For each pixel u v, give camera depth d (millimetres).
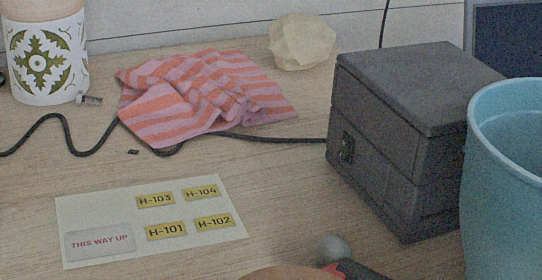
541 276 410
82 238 553
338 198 633
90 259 532
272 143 715
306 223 595
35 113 740
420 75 591
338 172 659
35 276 509
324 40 869
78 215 582
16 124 716
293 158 691
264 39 974
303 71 883
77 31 743
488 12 836
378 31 1088
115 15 880
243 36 983
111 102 774
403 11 1090
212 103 762
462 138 527
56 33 718
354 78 600
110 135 708
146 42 920
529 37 880
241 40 965
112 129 714
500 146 528
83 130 714
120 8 878
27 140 688
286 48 853
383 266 549
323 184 652
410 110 529
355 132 613
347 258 494
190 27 938
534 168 544
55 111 747
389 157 564
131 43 911
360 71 591
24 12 693
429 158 521
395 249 570
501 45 861
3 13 708
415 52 638
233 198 622
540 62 902
